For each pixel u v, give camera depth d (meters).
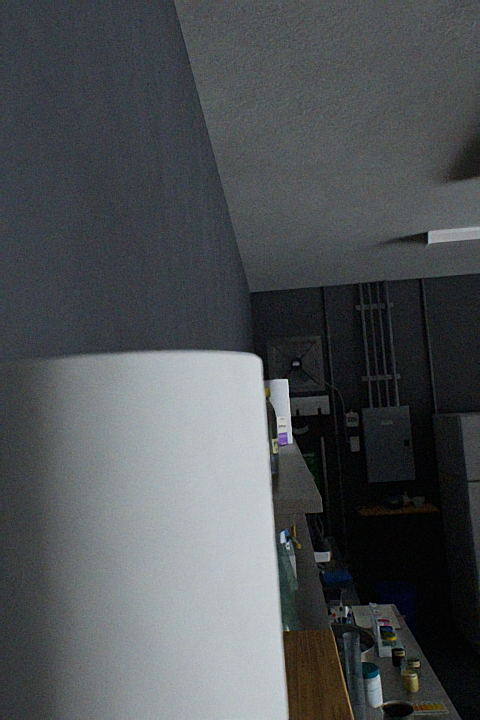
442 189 2.658
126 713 0.183
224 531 0.204
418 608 4.393
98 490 0.189
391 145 2.157
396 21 1.447
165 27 1.157
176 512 0.194
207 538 0.199
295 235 3.220
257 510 0.222
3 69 0.394
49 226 0.456
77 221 0.525
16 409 0.200
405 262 4.052
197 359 0.205
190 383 0.203
